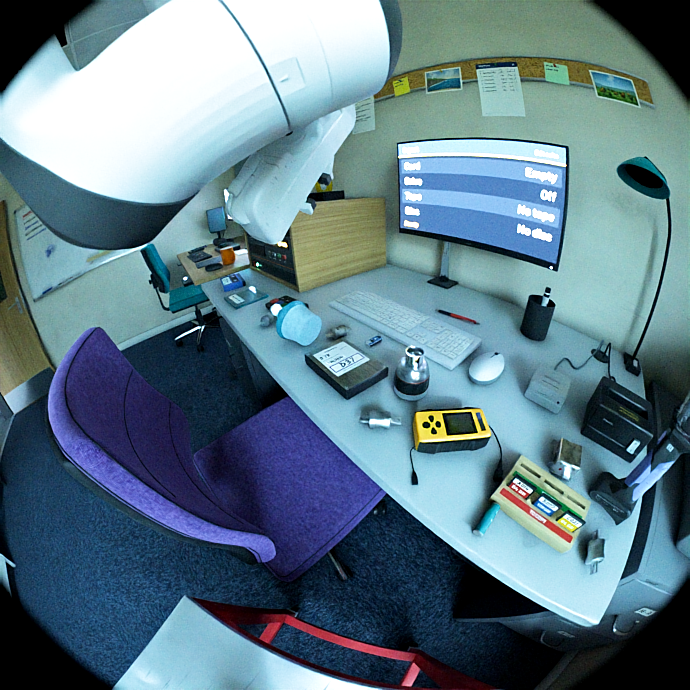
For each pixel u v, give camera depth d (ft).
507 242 1.890
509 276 2.448
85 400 0.722
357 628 1.597
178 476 1.087
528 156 1.373
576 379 1.399
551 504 0.666
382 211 3.261
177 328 7.914
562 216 1.391
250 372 3.426
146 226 0.267
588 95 0.775
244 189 0.613
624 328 1.495
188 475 1.192
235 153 0.260
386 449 1.196
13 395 3.506
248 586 2.023
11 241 2.660
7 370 3.251
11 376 3.415
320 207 2.686
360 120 2.938
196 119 0.172
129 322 6.861
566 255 1.827
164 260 7.000
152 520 0.599
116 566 1.689
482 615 1.104
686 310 0.792
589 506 0.621
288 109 0.222
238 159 0.288
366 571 2.249
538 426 1.156
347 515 1.649
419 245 3.277
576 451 0.864
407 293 2.795
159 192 0.233
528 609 0.675
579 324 1.934
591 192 1.341
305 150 0.645
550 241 1.566
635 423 0.706
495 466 1.018
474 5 0.776
